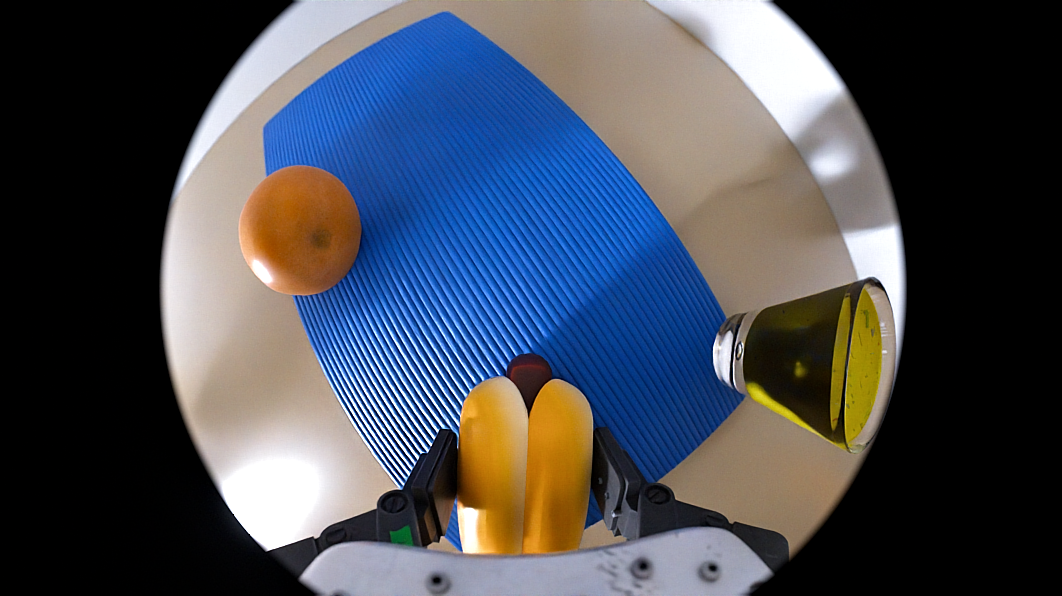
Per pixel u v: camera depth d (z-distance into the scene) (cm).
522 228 13.5
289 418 11.8
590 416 9.7
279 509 10.5
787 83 13.0
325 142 13.9
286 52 13.7
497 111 14.4
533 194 13.8
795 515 11.7
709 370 12.9
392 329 12.6
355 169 13.6
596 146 14.3
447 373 12.4
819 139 13.4
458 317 12.8
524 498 7.7
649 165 14.8
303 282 8.7
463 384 12.4
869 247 12.7
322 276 9.4
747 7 10.6
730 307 13.9
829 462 12.4
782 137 16.4
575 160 14.1
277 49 12.6
